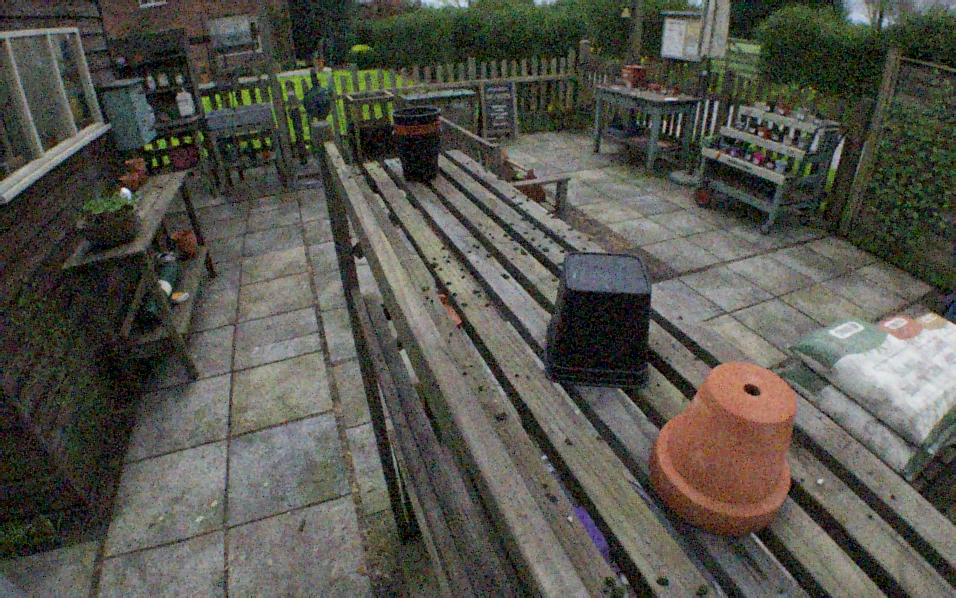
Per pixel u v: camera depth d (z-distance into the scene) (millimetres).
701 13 4279
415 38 13900
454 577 489
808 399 1876
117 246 1957
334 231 958
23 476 1509
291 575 1483
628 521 279
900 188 2967
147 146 7413
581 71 6441
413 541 1587
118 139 2769
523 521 210
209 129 4447
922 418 1413
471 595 472
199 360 2482
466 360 418
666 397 369
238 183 5200
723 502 260
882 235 3195
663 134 5322
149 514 1666
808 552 249
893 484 279
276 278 3250
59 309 1814
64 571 1432
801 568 245
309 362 2448
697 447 265
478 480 245
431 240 633
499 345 435
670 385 380
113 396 2154
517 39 7915
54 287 1818
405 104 5606
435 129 806
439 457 716
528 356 420
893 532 250
